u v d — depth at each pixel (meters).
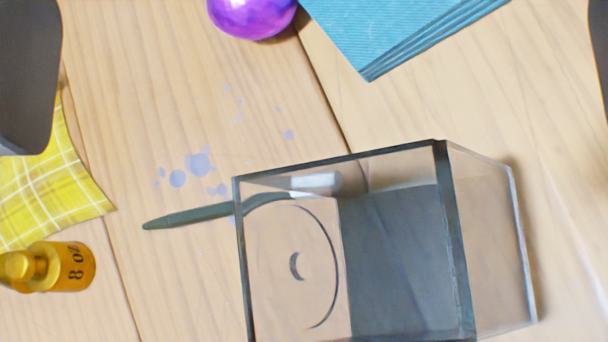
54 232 0.416
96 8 0.438
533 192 0.286
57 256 0.377
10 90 0.067
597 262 0.268
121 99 0.410
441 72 0.316
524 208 0.287
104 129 0.413
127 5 0.424
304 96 0.349
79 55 0.437
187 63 0.390
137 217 0.387
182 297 0.363
